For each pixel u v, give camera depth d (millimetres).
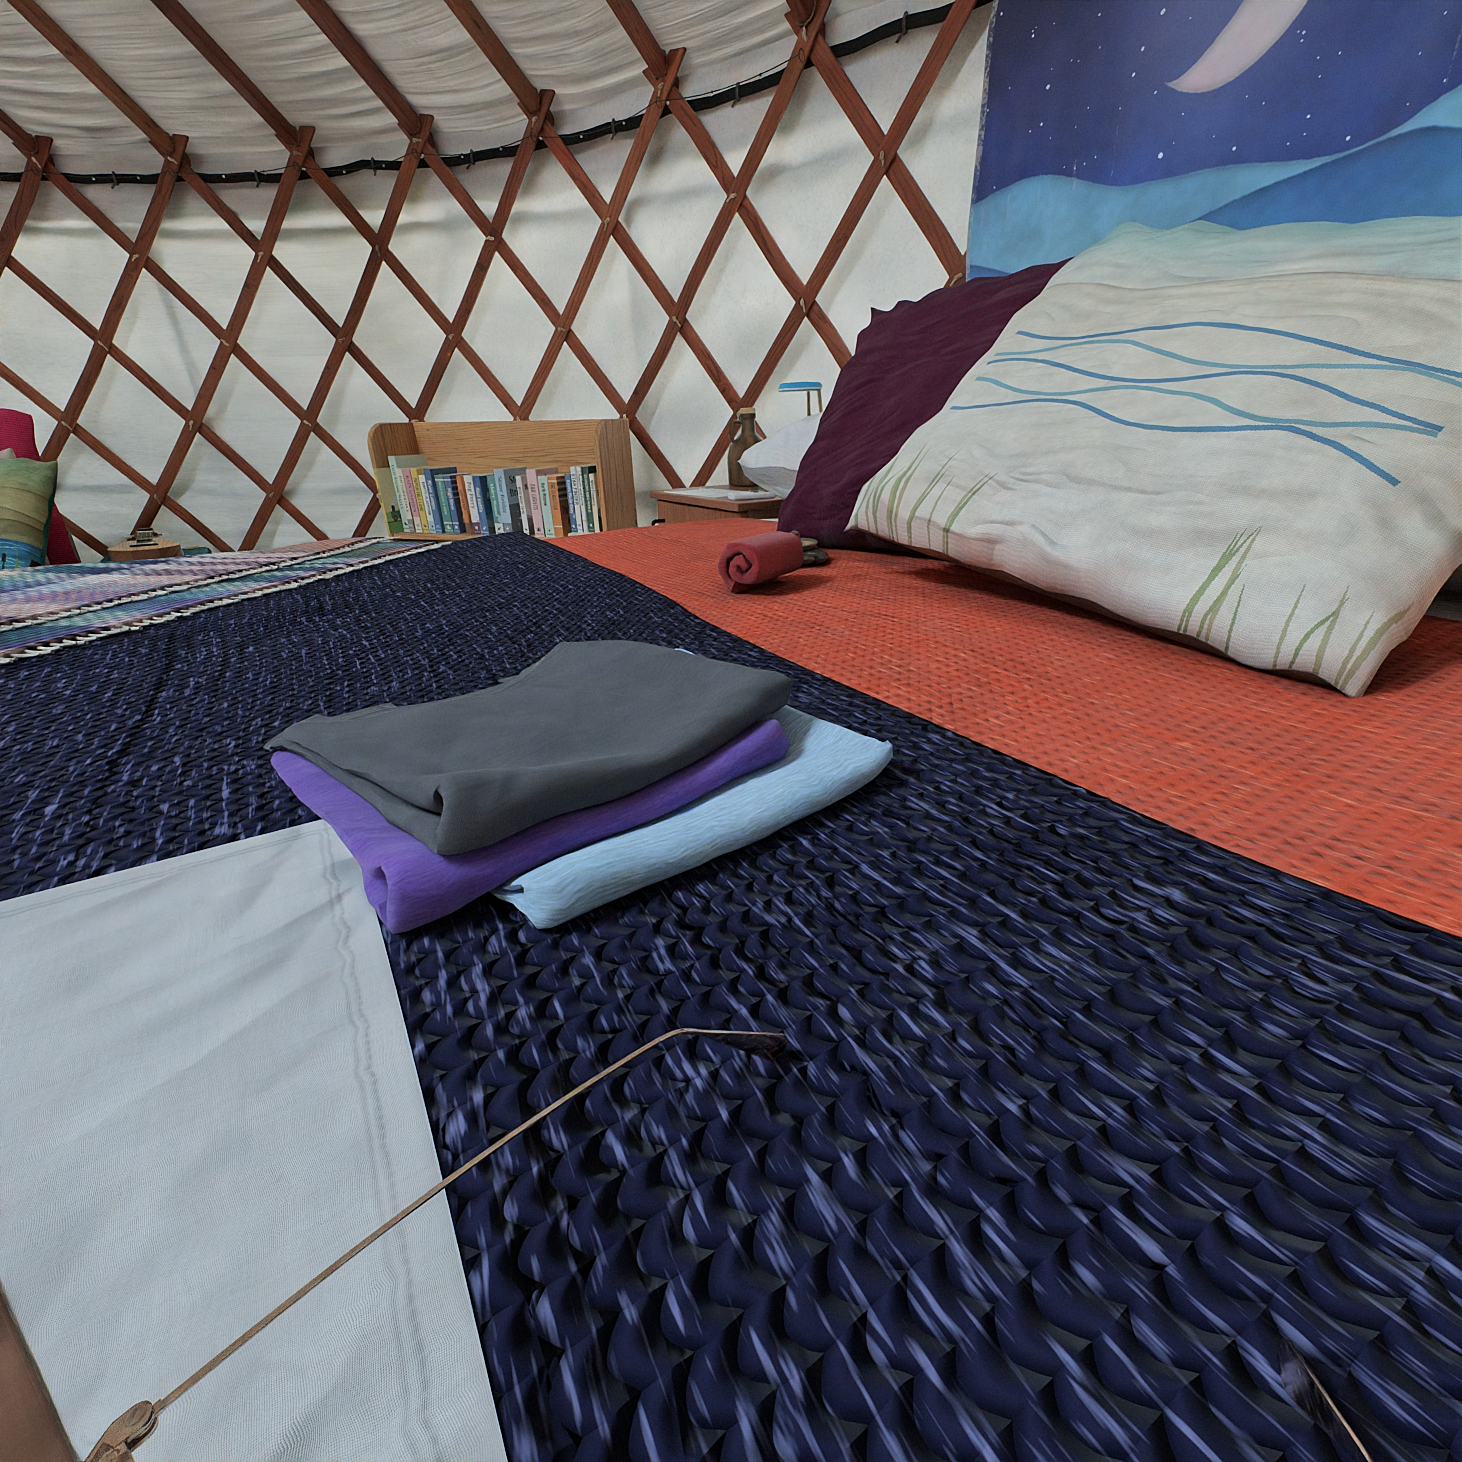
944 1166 164
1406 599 453
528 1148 171
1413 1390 127
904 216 1654
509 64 1895
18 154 2347
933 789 318
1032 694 473
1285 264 582
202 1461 122
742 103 1792
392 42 1911
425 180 2248
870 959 225
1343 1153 165
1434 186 923
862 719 392
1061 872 260
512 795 248
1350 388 500
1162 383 579
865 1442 122
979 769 333
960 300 897
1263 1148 167
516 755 308
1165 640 558
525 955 231
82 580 783
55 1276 149
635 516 2275
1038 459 610
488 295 2318
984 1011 205
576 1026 204
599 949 233
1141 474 552
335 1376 132
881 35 1552
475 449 2362
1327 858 295
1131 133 1195
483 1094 185
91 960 236
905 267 1683
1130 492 550
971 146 1521
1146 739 412
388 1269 147
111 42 2001
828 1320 137
